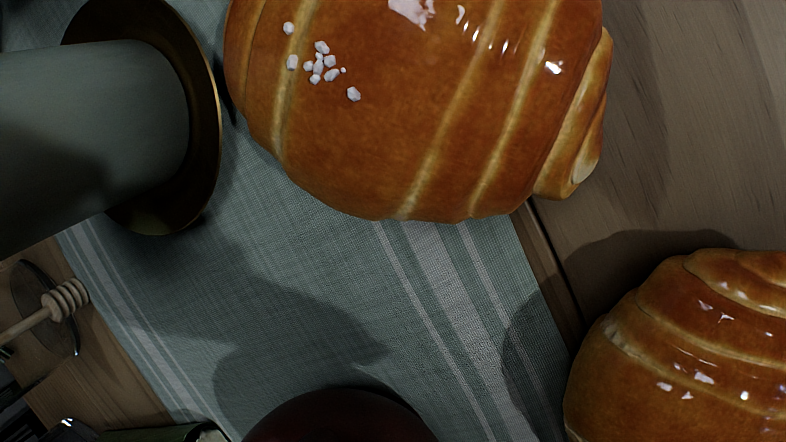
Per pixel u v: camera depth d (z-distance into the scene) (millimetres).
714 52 111
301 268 186
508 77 92
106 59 138
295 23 99
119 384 285
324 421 151
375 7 89
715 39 109
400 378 192
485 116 95
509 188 108
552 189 111
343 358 198
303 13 97
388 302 178
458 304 168
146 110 148
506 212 118
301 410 159
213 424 252
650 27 115
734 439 99
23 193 106
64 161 117
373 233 168
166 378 254
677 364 106
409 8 88
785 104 108
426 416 196
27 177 106
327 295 187
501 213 118
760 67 107
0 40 201
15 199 103
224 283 204
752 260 105
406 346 184
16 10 189
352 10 91
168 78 160
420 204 114
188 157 179
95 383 301
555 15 89
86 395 317
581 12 90
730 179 122
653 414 109
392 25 89
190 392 251
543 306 157
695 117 119
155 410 280
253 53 109
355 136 102
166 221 190
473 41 89
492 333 168
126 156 143
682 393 104
